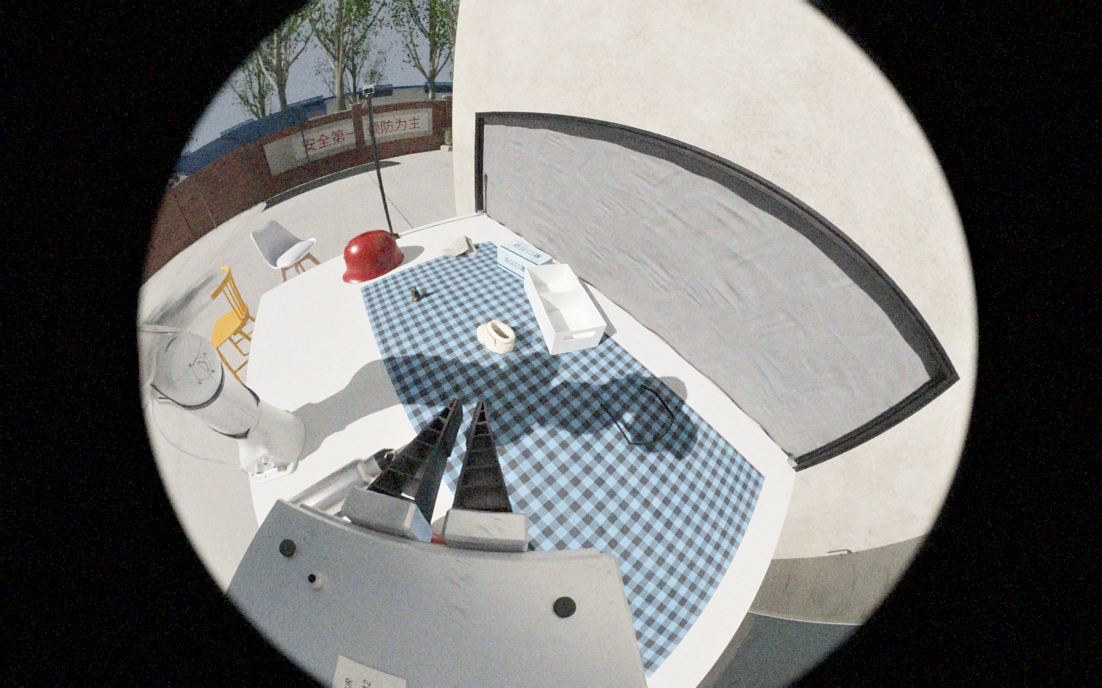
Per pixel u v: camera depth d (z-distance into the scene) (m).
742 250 0.448
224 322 0.752
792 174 0.299
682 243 0.554
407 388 0.505
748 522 0.382
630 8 0.255
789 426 0.494
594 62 0.435
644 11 0.245
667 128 0.446
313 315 0.578
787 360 0.455
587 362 0.646
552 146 0.683
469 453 0.093
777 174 0.325
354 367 0.505
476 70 0.717
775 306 0.436
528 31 0.456
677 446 0.515
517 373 0.589
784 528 0.614
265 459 0.241
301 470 0.306
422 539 0.061
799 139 0.244
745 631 0.414
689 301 0.627
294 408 0.384
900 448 0.210
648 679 0.149
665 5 0.206
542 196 0.843
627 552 0.347
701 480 0.459
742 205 0.398
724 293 0.530
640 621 0.247
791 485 0.443
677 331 0.703
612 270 0.777
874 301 0.234
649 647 0.204
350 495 0.055
